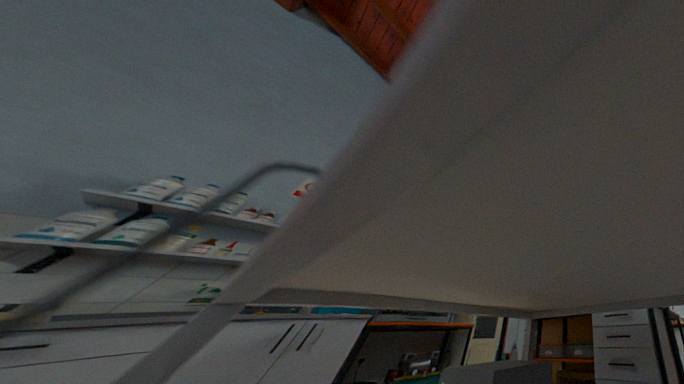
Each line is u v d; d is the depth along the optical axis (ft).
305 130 7.604
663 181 0.943
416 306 3.159
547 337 7.285
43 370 3.850
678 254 1.780
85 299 4.924
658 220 1.255
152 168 5.675
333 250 1.529
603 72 0.555
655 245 1.595
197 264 5.608
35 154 5.110
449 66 0.412
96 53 5.830
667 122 0.686
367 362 7.124
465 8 0.348
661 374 3.650
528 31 0.368
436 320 7.461
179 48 6.534
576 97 0.609
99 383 3.997
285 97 7.541
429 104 0.475
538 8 0.345
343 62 9.187
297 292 2.379
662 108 0.644
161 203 5.223
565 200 1.054
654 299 3.664
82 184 5.223
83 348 3.990
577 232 1.372
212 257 5.448
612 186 0.965
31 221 4.896
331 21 8.804
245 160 6.527
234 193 0.859
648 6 0.455
